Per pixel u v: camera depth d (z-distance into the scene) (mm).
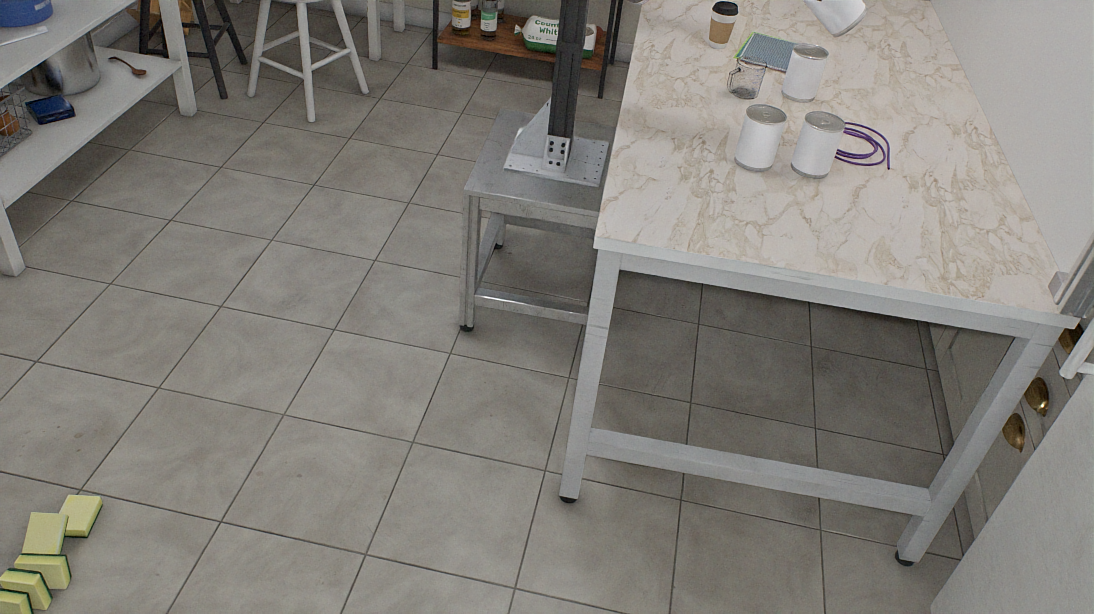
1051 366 1783
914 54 2365
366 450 2152
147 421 2157
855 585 1989
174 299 2501
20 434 2092
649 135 1889
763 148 1778
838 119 1791
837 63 2272
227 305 2503
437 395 2313
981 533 1730
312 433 2177
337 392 2289
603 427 2282
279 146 3171
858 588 1984
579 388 1846
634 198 1694
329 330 2464
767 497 2157
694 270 1613
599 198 2233
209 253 2672
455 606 1857
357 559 1920
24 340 2326
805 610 1928
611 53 3917
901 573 2025
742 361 2526
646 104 1998
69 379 2237
